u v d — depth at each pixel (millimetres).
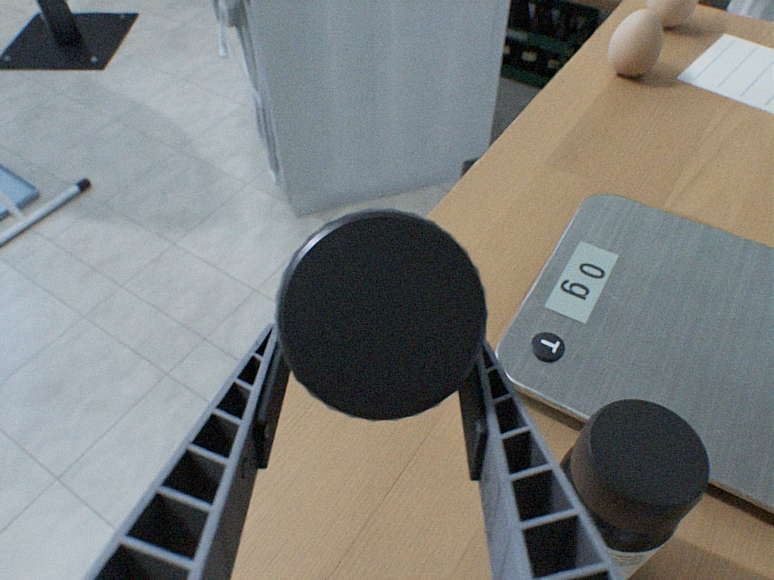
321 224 1726
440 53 1500
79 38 2422
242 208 1777
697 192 429
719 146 461
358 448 310
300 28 1342
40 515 1208
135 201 1807
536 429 112
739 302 342
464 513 287
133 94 2180
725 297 345
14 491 1241
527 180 441
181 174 1884
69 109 2128
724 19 587
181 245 1685
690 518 284
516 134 477
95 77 2260
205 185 1848
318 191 1700
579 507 96
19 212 1719
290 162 1598
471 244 401
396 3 1368
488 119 1698
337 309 111
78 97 2176
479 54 1533
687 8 550
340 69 1445
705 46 556
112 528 1188
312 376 111
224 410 118
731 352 321
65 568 1142
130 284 1596
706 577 267
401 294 112
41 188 1856
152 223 1745
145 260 1651
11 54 2357
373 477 300
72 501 1225
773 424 294
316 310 111
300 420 321
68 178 1884
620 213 391
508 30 2061
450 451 308
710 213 415
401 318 112
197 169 1898
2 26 2534
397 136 1644
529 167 451
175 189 1839
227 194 1819
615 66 515
